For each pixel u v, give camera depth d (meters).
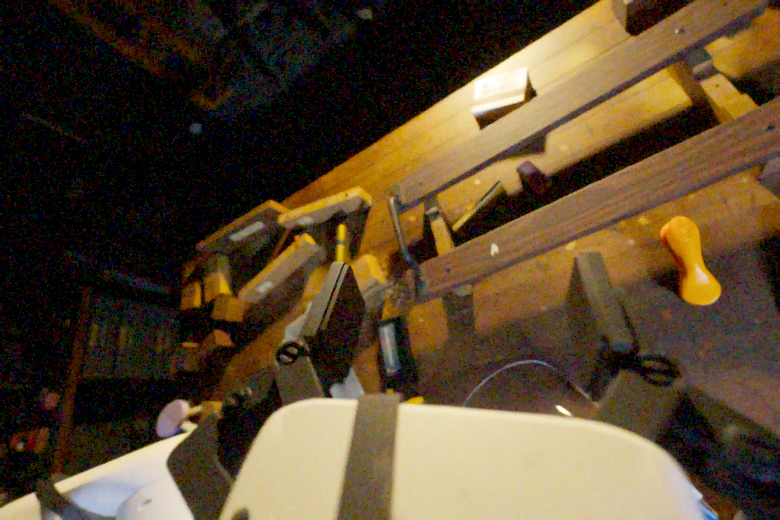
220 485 0.100
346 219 0.634
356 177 0.684
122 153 2.844
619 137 0.440
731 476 0.078
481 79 0.578
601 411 0.084
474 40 1.725
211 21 3.345
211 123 2.888
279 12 2.942
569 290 0.130
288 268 0.702
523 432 0.078
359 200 0.626
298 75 2.538
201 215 2.832
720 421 0.082
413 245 0.572
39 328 1.896
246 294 0.721
